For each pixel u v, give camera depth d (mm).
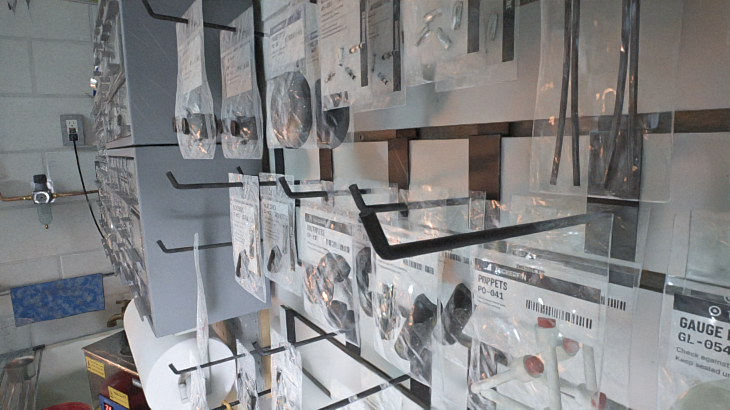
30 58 1427
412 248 120
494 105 255
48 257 1520
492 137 256
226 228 548
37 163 1471
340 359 453
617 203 200
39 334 1523
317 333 493
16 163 1434
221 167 536
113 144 702
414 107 314
